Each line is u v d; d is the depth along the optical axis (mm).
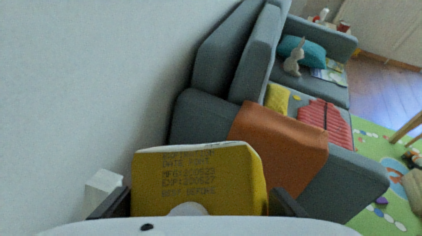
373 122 2352
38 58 381
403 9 3091
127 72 622
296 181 1001
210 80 1033
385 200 1672
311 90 1655
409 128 2058
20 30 346
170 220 79
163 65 817
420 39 3296
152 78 776
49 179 519
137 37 602
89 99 525
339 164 947
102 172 390
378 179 941
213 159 138
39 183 498
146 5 586
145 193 137
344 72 2005
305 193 1066
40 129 439
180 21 808
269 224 79
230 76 1363
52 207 573
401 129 2095
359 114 2408
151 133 981
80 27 428
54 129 469
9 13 331
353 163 954
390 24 3192
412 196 1733
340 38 1985
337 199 1029
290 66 1679
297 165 959
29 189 483
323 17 2289
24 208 497
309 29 2003
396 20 3154
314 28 1996
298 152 924
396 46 3304
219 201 131
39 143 451
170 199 135
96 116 574
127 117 723
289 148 927
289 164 968
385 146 2129
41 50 380
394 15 3136
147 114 859
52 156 496
